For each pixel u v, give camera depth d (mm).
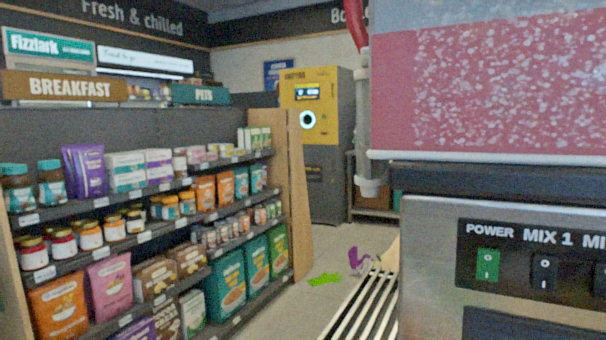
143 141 1742
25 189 1079
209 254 1779
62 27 3341
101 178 1309
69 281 1183
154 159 1525
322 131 3730
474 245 303
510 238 289
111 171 1365
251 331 2006
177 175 1668
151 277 1457
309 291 2457
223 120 2294
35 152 1304
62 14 3318
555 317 284
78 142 1450
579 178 260
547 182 270
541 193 273
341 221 3899
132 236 1406
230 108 2348
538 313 289
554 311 284
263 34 4742
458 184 301
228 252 1946
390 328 601
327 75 3611
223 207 1946
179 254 1642
